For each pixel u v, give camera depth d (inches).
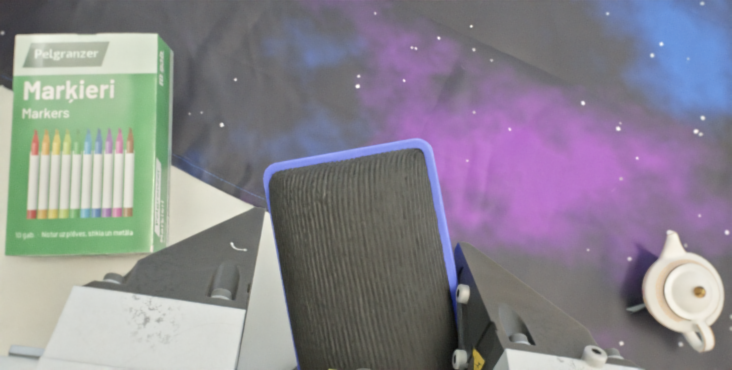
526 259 18.22
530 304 8.02
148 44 17.33
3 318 17.80
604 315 18.02
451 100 18.85
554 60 19.08
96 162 16.91
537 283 18.13
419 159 8.65
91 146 16.97
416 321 8.54
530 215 18.40
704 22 19.32
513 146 18.69
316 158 9.13
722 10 19.39
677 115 18.90
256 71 18.90
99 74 17.21
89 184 16.83
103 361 5.84
